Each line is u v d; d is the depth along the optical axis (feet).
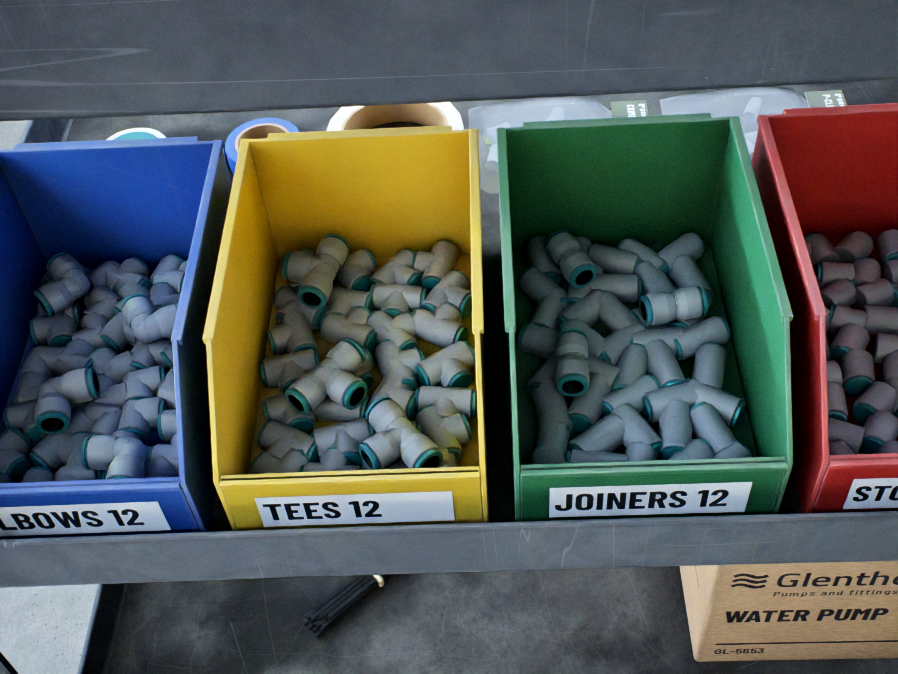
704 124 2.220
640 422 2.085
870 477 1.909
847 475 1.904
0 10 1.110
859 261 2.332
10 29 1.126
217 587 3.161
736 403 2.101
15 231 2.358
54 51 1.146
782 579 2.592
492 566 1.972
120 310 2.356
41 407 2.103
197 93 1.186
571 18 1.117
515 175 2.320
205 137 2.834
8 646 3.801
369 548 1.922
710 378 2.144
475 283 1.953
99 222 2.421
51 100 1.193
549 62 1.157
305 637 3.045
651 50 1.146
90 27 1.124
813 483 1.939
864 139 2.252
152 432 2.213
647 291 2.330
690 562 1.962
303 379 2.112
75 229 2.436
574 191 2.355
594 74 1.168
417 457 1.985
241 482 1.913
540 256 2.388
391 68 1.162
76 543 1.903
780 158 2.289
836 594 2.647
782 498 2.043
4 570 1.972
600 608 3.052
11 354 2.315
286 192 2.355
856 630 2.791
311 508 1.980
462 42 1.138
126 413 2.169
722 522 1.859
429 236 2.455
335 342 2.302
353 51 1.146
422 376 2.203
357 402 2.134
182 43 1.138
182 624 3.092
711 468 1.879
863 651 2.883
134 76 1.169
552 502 1.967
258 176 2.321
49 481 1.939
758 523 1.861
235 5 1.105
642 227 2.436
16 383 2.317
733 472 1.897
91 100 1.193
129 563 1.957
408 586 3.128
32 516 1.994
